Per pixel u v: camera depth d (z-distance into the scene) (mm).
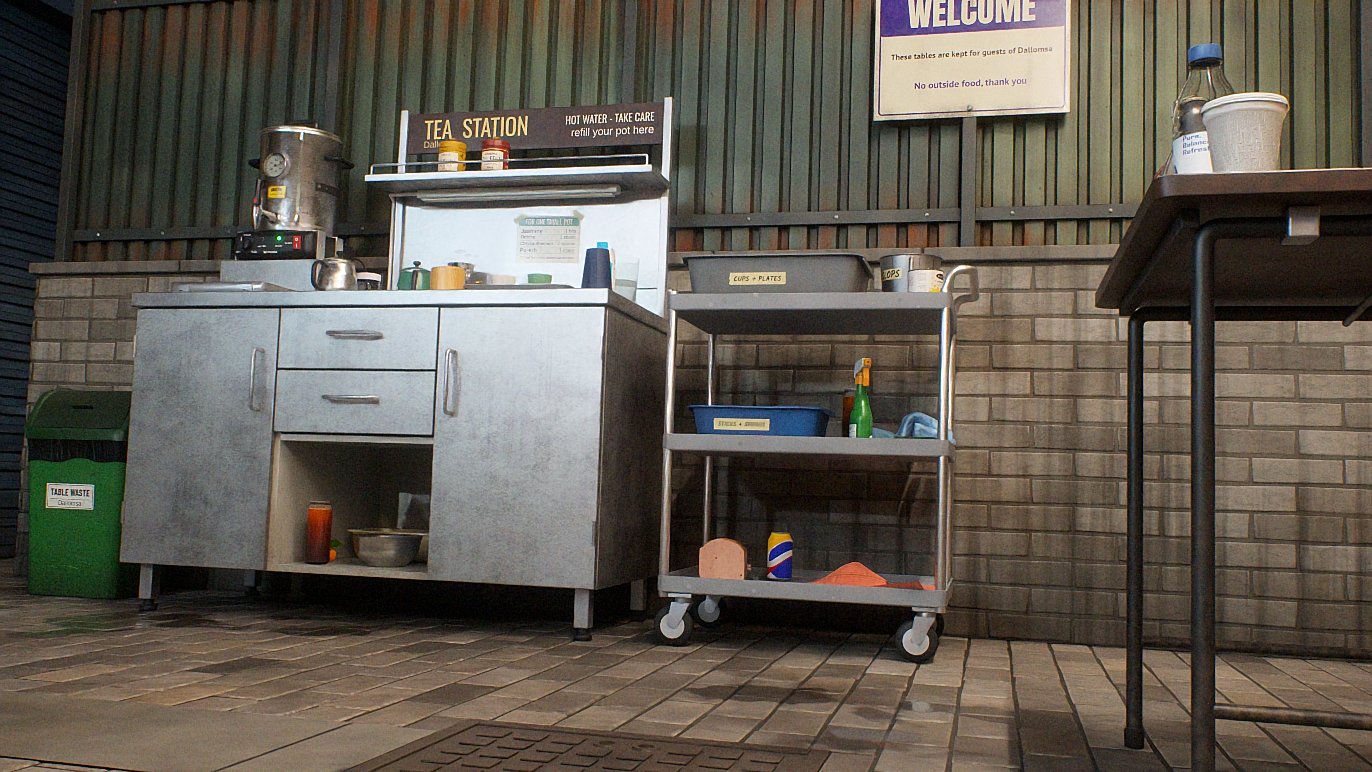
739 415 3009
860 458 3084
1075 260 3321
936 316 2916
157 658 2469
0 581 3964
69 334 4141
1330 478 3109
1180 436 3209
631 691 2269
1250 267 1650
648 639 3040
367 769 1595
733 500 3501
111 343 4094
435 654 2662
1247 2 3387
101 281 4125
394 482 3712
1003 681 2552
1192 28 3397
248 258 3558
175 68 4257
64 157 4276
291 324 3190
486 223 3706
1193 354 1326
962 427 3354
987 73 3472
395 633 2997
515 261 3670
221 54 4213
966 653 2999
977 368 3362
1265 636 3115
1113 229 3424
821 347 3475
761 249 3659
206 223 4168
